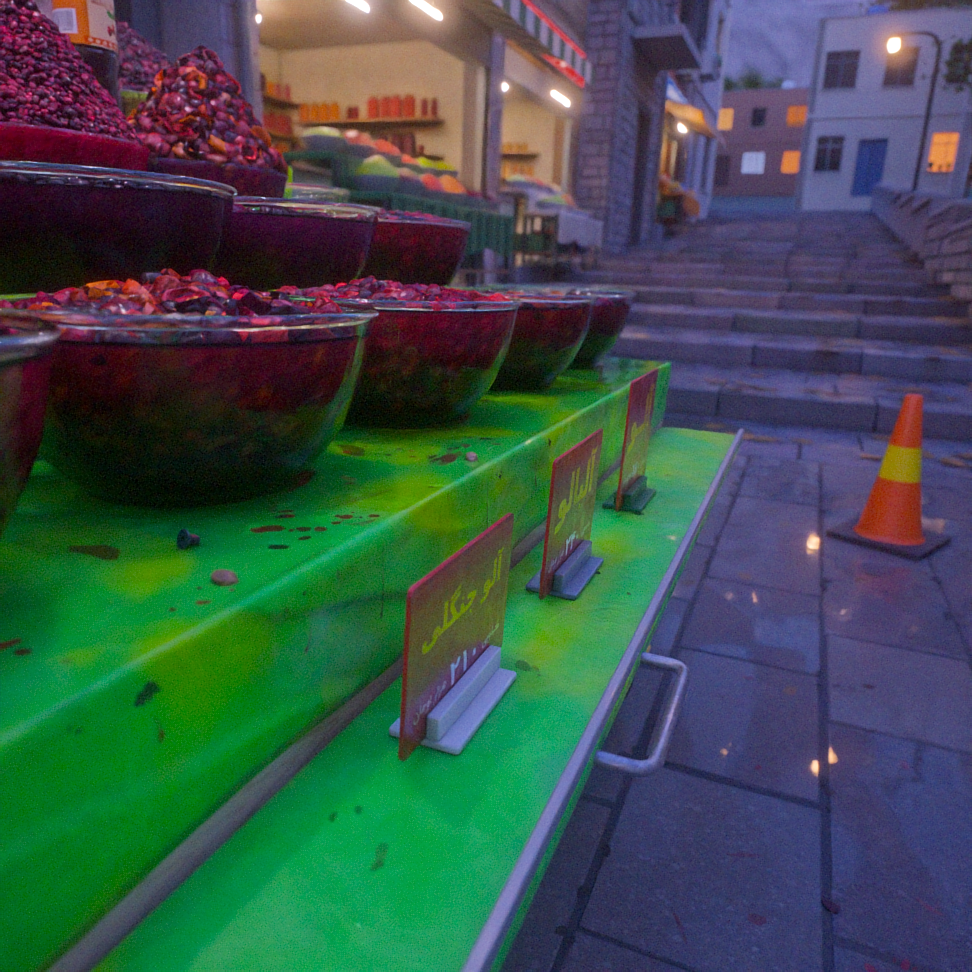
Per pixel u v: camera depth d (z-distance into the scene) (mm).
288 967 318
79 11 1181
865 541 2313
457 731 472
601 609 663
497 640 563
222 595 388
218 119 1120
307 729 449
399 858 378
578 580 707
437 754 458
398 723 477
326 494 560
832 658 1631
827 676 1563
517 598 677
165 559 429
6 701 290
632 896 994
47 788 287
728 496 2793
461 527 611
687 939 933
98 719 304
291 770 442
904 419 2275
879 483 2337
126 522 487
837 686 1518
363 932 336
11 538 453
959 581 2078
